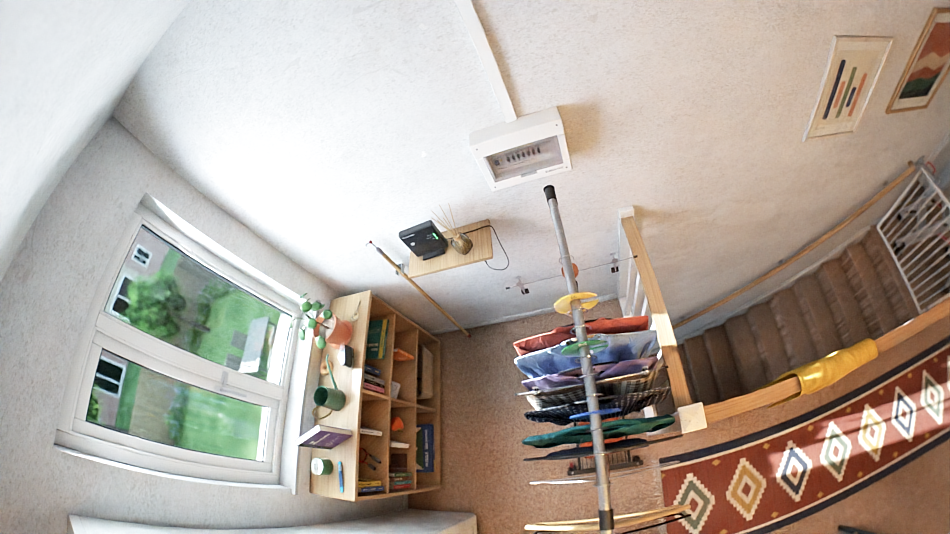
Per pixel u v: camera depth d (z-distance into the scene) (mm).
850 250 1626
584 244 1648
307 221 1409
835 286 1739
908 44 389
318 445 1305
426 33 765
